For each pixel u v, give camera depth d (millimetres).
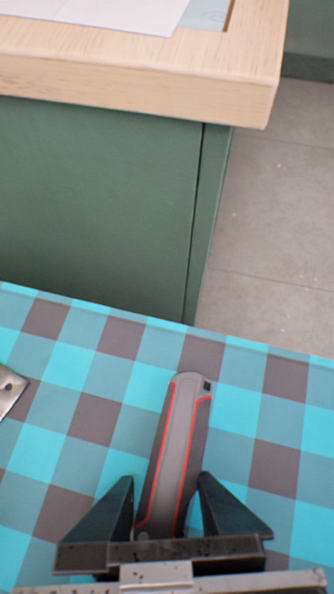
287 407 249
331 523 218
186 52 209
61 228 396
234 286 1101
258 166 1312
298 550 213
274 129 1396
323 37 1372
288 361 263
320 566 209
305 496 225
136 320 280
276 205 1233
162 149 270
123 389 257
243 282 1106
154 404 252
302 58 1452
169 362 265
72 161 302
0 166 328
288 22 1357
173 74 207
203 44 212
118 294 510
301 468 232
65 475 233
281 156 1332
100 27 222
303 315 1055
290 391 254
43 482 232
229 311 1066
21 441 243
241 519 140
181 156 271
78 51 211
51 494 229
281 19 223
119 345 271
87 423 247
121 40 215
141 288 478
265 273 1119
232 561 118
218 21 223
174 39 215
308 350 1009
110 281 481
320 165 1310
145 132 260
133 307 538
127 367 264
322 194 1251
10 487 231
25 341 274
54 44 215
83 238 403
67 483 231
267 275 1115
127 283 475
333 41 1376
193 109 224
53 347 272
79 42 216
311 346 1014
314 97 1476
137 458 237
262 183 1277
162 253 393
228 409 250
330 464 233
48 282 530
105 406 252
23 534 219
